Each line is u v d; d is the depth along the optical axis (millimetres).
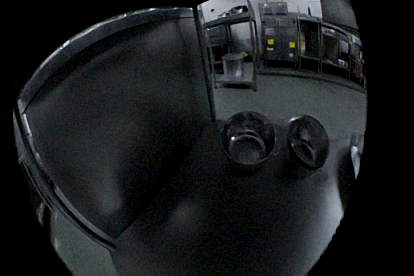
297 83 1059
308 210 107
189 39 644
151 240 256
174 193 431
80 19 158
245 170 368
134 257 180
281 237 123
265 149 425
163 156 543
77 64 209
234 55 1543
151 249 224
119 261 139
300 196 177
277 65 1775
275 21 1297
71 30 143
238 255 159
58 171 119
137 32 386
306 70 1202
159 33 473
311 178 182
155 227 305
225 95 1485
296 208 158
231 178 413
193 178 475
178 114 615
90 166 248
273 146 337
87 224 323
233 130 574
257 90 1317
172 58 552
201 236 258
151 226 308
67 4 73
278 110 884
